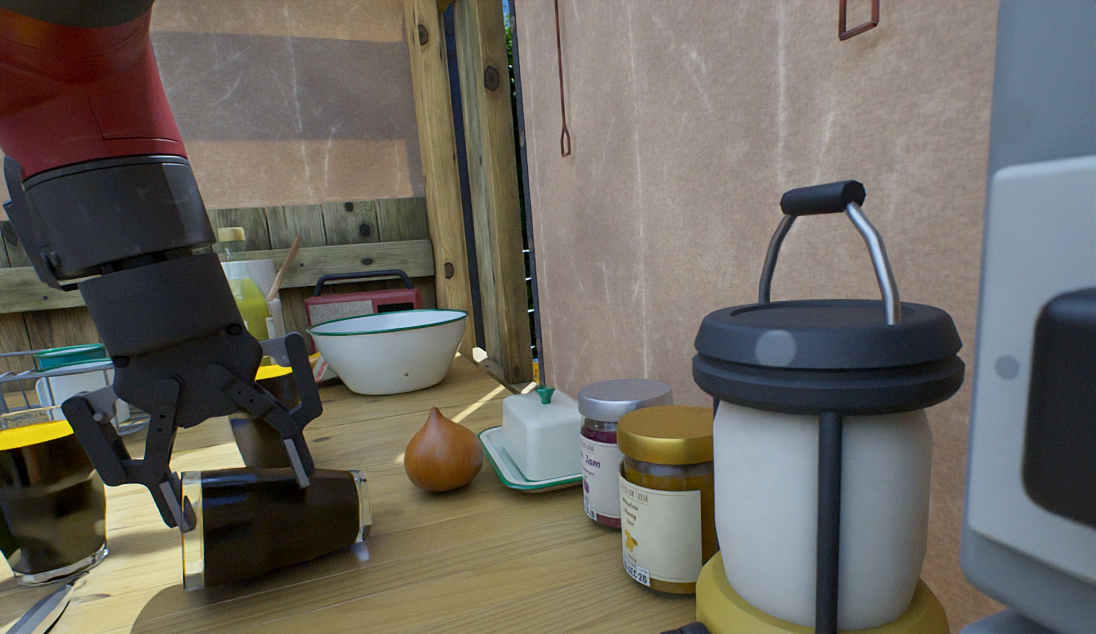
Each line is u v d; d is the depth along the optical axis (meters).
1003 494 0.133
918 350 0.208
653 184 0.638
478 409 0.829
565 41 0.797
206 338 0.375
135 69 0.319
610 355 0.804
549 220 0.949
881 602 0.236
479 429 0.739
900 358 0.206
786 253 0.467
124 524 0.539
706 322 0.254
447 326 0.932
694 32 0.535
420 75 1.268
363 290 1.418
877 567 0.230
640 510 0.365
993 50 0.308
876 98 0.375
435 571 0.422
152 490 0.378
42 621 0.373
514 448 0.600
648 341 0.698
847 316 0.247
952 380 0.216
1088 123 0.116
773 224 0.476
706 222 0.559
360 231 1.394
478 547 0.452
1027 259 0.121
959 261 0.340
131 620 0.391
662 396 0.441
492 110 1.013
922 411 0.237
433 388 0.973
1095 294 0.094
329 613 0.382
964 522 0.154
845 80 0.394
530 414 0.572
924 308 0.241
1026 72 0.125
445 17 1.523
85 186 0.318
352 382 0.938
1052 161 0.117
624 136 0.682
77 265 0.330
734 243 0.525
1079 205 0.112
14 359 1.203
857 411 0.209
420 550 0.453
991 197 0.127
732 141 0.508
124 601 0.414
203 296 0.357
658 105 0.607
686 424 0.371
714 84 0.519
